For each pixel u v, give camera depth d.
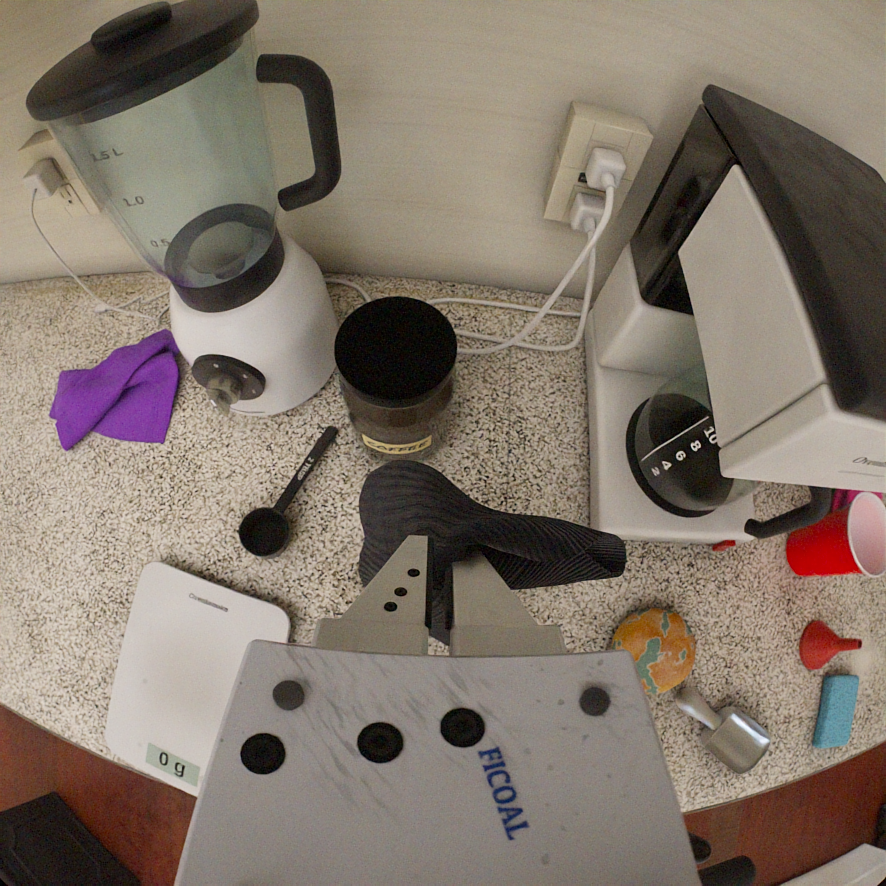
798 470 0.201
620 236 0.439
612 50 0.250
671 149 0.325
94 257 0.495
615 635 0.381
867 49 0.162
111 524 0.401
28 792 0.816
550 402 0.486
